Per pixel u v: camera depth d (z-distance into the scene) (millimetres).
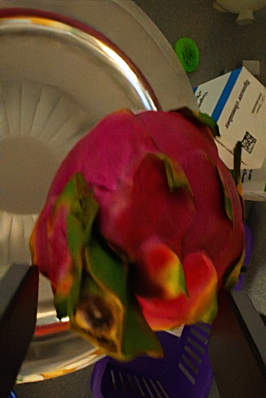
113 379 506
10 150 363
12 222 363
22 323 86
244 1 479
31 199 374
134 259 75
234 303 90
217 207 98
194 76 533
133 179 78
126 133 92
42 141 375
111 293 67
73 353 210
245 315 86
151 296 84
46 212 93
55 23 204
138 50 219
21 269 91
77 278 68
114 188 81
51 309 217
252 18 494
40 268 99
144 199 77
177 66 228
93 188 85
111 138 92
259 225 556
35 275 95
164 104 230
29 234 365
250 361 74
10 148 363
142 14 216
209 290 96
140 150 88
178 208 84
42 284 253
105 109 277
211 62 544
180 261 77
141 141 90
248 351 76
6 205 364
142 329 79
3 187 362
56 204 85
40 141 374
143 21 216
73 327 69
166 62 224
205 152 105
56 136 373
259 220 560
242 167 388
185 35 523
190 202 85
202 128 119
